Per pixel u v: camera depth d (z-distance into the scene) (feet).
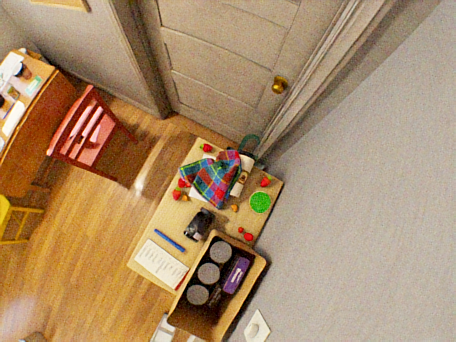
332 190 1.435
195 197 2.720
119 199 5.391
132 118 5.913
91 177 5.473
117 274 4.942
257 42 2.424
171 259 2.512
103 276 4.897
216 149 2.876
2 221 3.609
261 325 1.240
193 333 1.607
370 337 0.489
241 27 2.310
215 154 2.860
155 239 2.578
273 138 3.635
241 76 3.229
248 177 2.813
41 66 3.502
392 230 0.698
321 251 1.163
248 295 1.862
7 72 3.463
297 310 1.021
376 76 1.428
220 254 2.245
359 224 0.946
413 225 0.596
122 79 4.604
